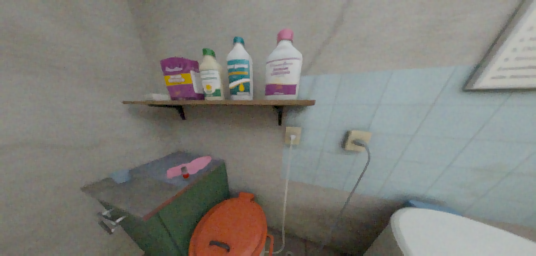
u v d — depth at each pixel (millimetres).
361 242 669
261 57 450
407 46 326
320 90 432
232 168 759
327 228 709
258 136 598
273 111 521
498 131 336
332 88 418
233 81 377
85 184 484
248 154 668
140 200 403
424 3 290
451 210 414
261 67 464
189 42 514
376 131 429
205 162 666
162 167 619
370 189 525
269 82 351
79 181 469
